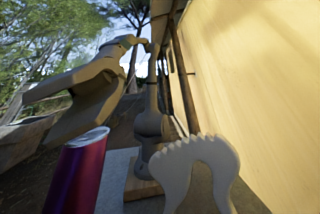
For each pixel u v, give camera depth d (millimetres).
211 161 205
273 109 482
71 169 194
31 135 1540
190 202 237
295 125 409
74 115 143
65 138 121
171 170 216
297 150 406
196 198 244
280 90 452
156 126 350
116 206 240
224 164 198
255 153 576
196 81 1311
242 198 237
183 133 1822
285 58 430
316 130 356
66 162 199
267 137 512
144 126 361
